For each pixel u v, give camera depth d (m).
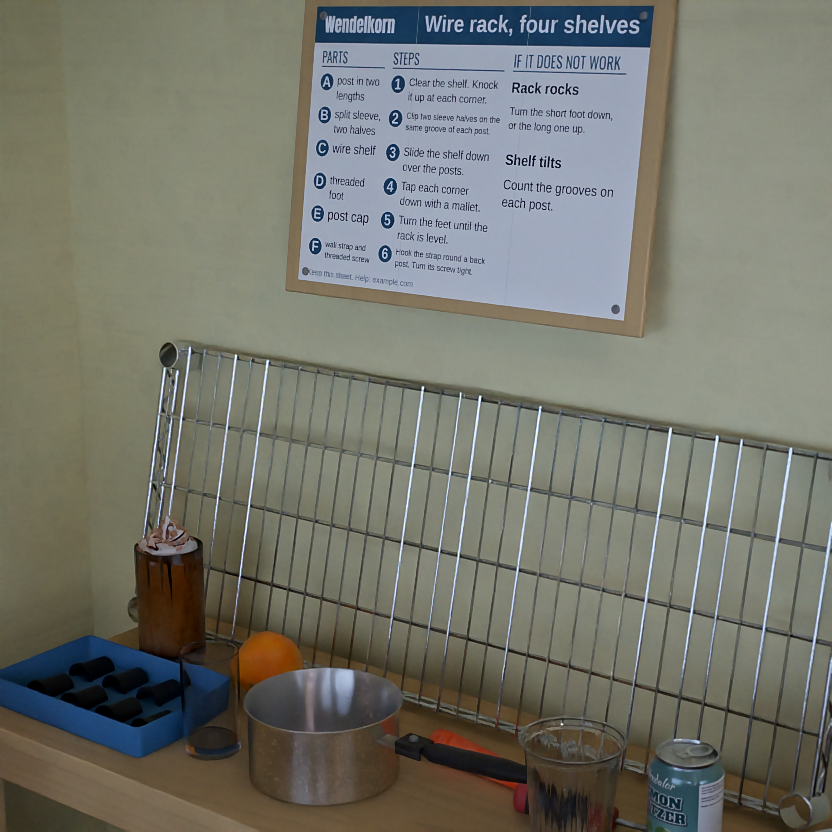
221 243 1.992
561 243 1.642
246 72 1.914
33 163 2.086
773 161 1.538
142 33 2.004
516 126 1.666
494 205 1.688
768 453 1.600
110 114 2.066
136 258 2.088
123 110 2.050
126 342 2.130
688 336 1.629
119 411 2.165
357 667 1.937
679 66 1.578
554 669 1.811
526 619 1.821
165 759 1.704
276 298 1.955
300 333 1.943
